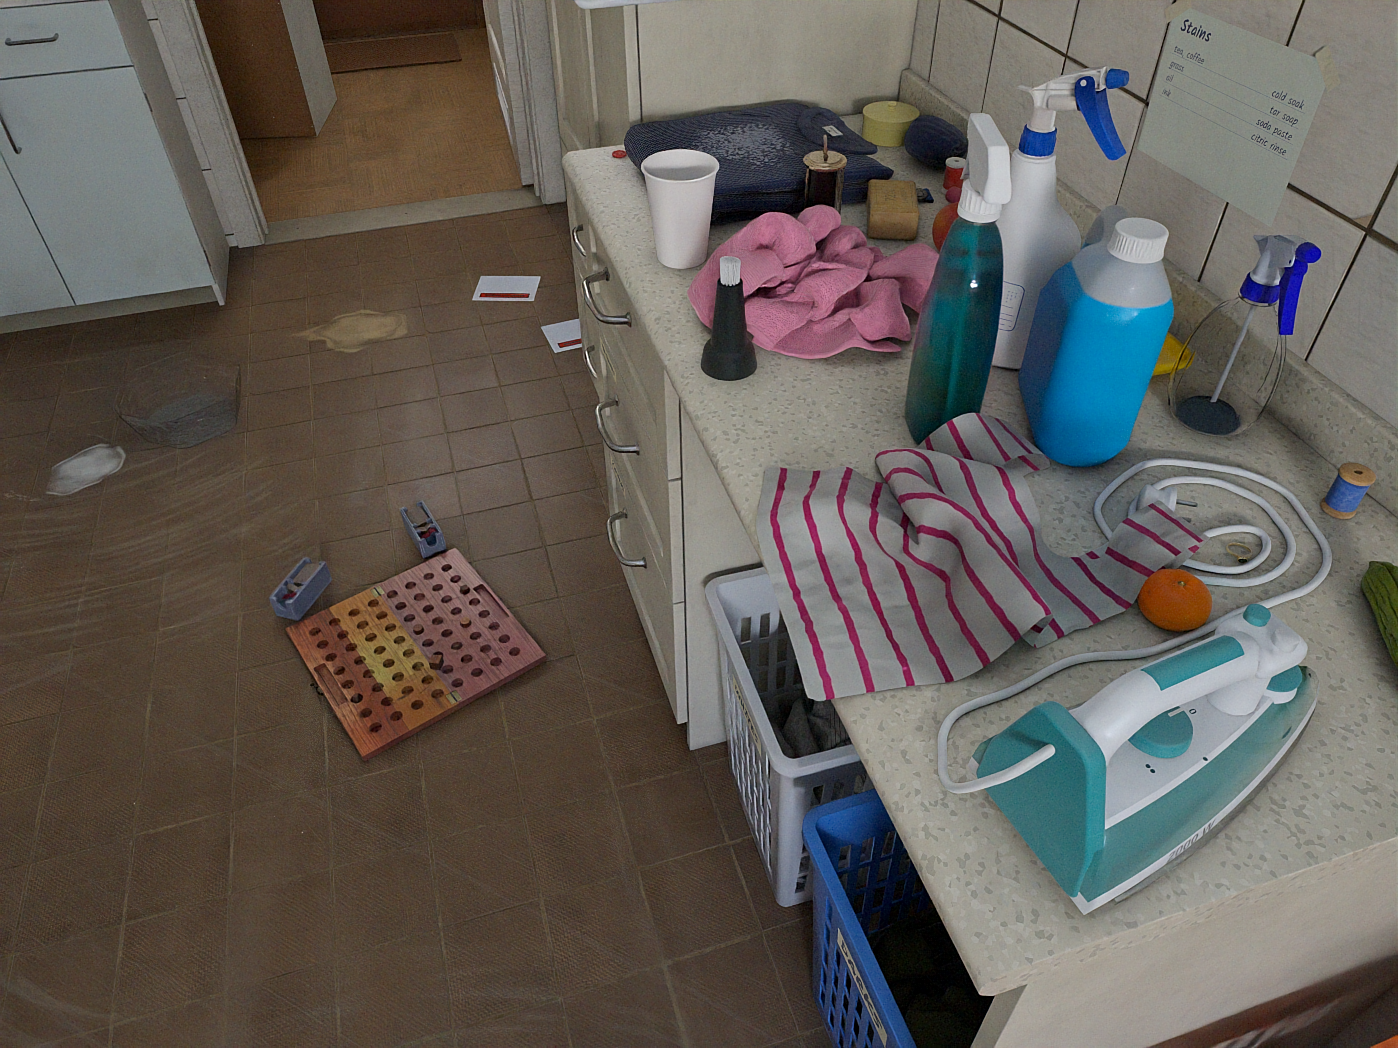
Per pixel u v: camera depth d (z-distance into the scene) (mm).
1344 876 684
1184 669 567
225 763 1720
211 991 1438
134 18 2493
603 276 1404
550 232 3154
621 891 1546
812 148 1345
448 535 2136
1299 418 947
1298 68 889
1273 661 584
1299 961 807
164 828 1631
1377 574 783
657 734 1759
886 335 1059
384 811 1650
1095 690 736
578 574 2049
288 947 1484
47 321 2749
